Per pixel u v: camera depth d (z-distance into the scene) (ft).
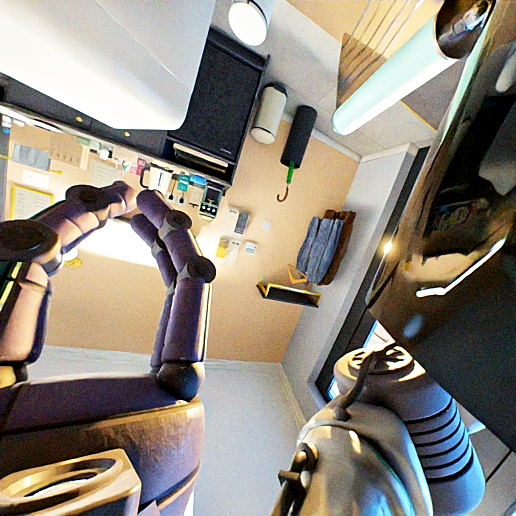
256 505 3.897
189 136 3.756
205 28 1.518
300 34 3.099
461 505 0.318
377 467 0.278
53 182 4.507
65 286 5.216
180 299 0.185
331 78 3.795
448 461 0.336
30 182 4.370
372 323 5.176
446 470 0.333
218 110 3.760
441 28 0.308
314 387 6.359
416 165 4.978
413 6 0.557
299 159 5.231
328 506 0.232
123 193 0.225
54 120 3.064
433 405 0.362
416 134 4.530
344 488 0.250
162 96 1.469
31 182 4.376
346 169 6.561
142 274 5.713
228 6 2.992
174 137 3.769
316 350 6.389
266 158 5.750
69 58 1.053
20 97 2.910
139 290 5.818
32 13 0.851
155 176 4.347
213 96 3.667
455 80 2.940
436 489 0.330
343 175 6.594
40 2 0.847
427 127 4.176
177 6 1.300
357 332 5.551
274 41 3.380
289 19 2.912
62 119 3.140
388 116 4.286
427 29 0.321
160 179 4.400
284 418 6.073
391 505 0.254
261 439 5.238
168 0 1.244
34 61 1.196
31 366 5.010
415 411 0.362
